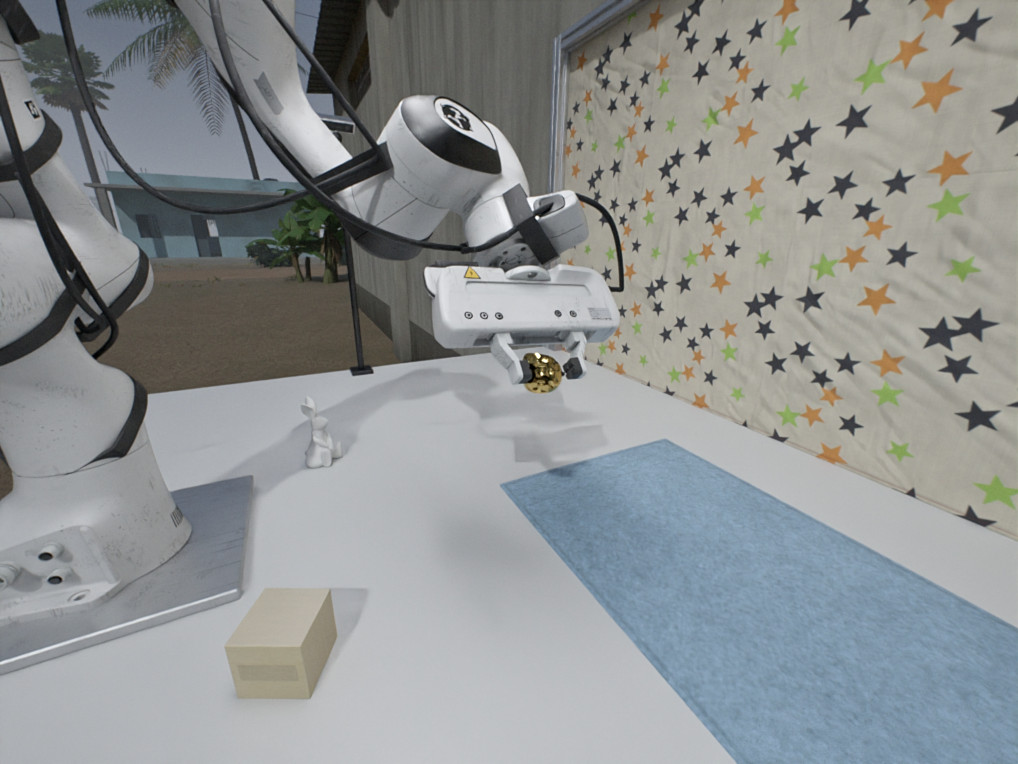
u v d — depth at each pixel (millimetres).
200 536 553
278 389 1113
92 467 449
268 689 372
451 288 386
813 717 365
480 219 436
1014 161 544
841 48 686
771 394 863
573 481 708
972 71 565
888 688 390
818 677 398
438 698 377
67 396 419
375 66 3694
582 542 567
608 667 406
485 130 431
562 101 1311
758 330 869
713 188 916
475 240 438
